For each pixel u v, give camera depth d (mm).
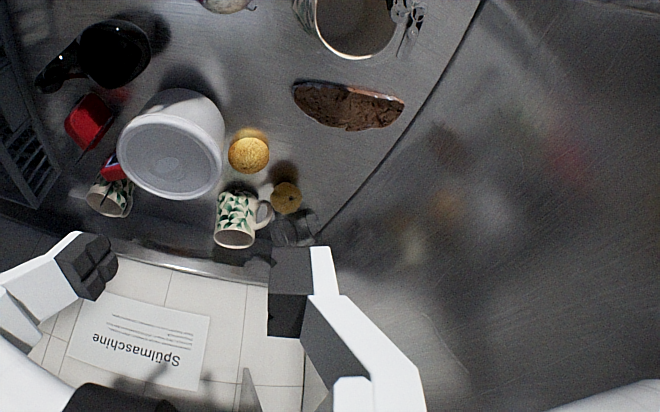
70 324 455
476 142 178
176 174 332
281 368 456
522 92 105
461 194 197
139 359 432
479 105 170
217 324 514
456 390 115
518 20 88
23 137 463
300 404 399
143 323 485
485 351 106
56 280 64
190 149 293
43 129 447
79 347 421
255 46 279
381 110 292
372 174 405
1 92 304
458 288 172
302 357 475
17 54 308
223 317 526
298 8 204
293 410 390
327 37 239
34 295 59
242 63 300
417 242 261
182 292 553
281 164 431
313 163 415
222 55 296
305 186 464
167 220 649
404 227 295
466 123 194
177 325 494
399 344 231
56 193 647
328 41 214
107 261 76
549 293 63
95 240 71
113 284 538
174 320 501
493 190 150
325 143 376
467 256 172
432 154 256
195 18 261
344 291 410
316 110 321
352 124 322
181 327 493
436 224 232
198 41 285
